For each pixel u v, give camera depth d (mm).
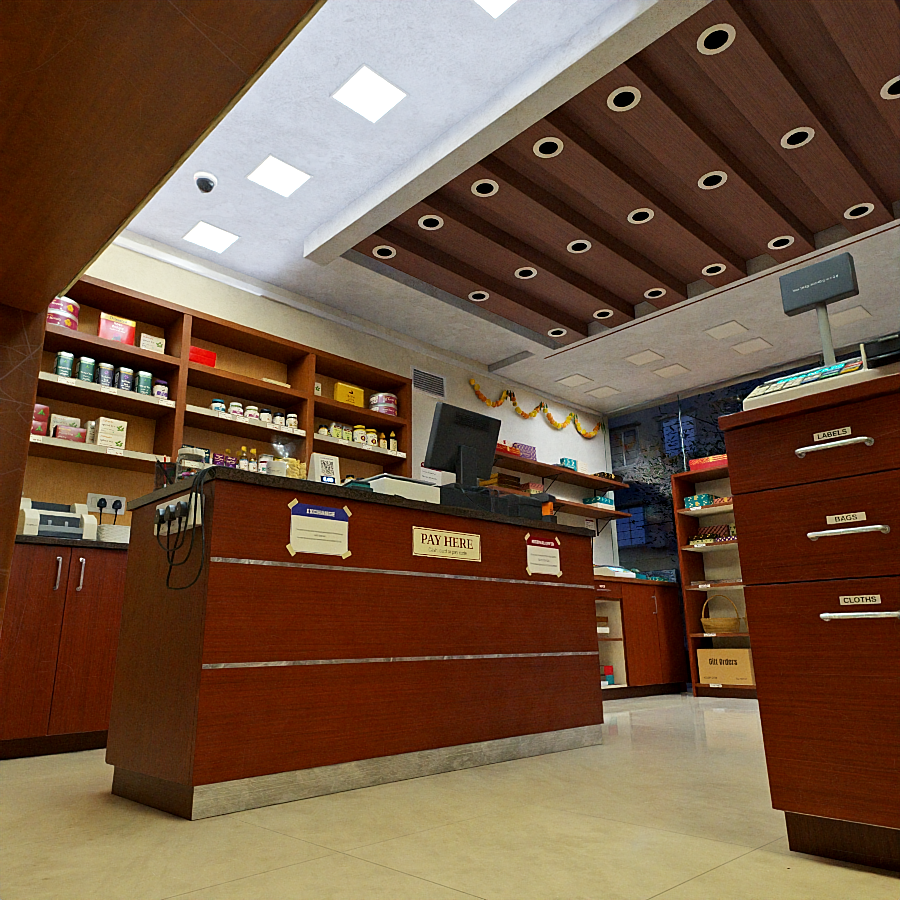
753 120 3048
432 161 3286
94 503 3540
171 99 138
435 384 5451
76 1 118
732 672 5329
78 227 179
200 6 119
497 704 2578
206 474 2009
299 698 2031
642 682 5441
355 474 4728
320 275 4474
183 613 1985
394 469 4809
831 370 1577
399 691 2283
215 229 3965
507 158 3403
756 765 2431
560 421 6536
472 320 4844
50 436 3379
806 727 1408
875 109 3155
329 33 2730
